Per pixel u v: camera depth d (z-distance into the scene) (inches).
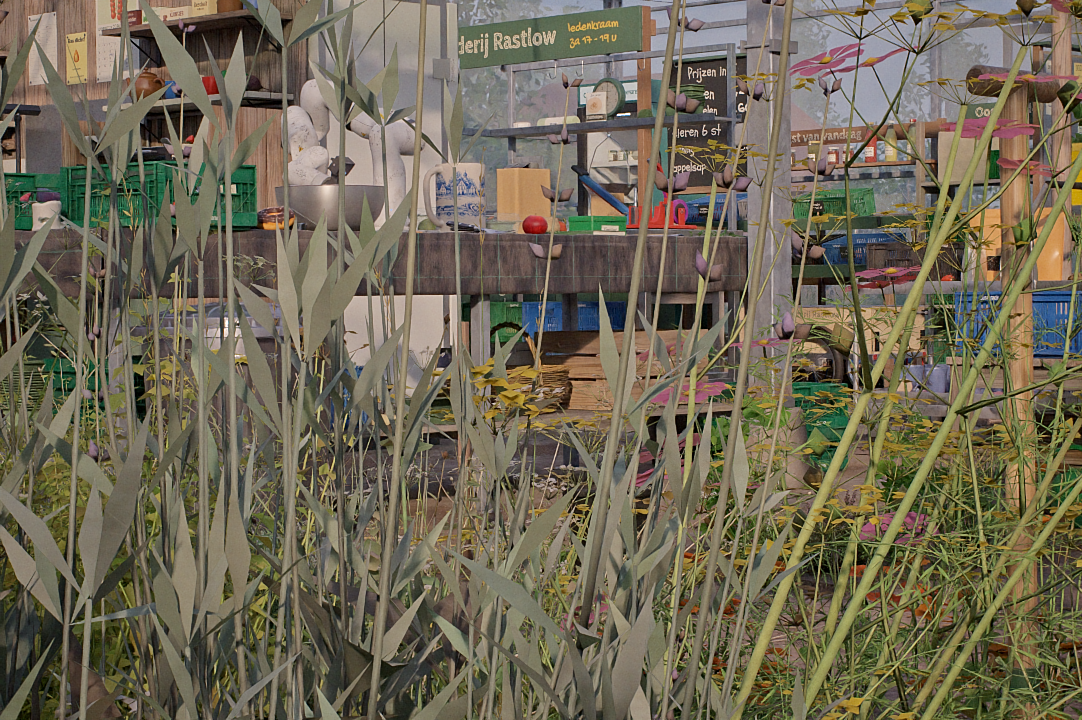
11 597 86.46
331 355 26.90
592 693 15.86
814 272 524.63
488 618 29.96
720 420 200.18
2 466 57.44
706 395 72.74
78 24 365.72
